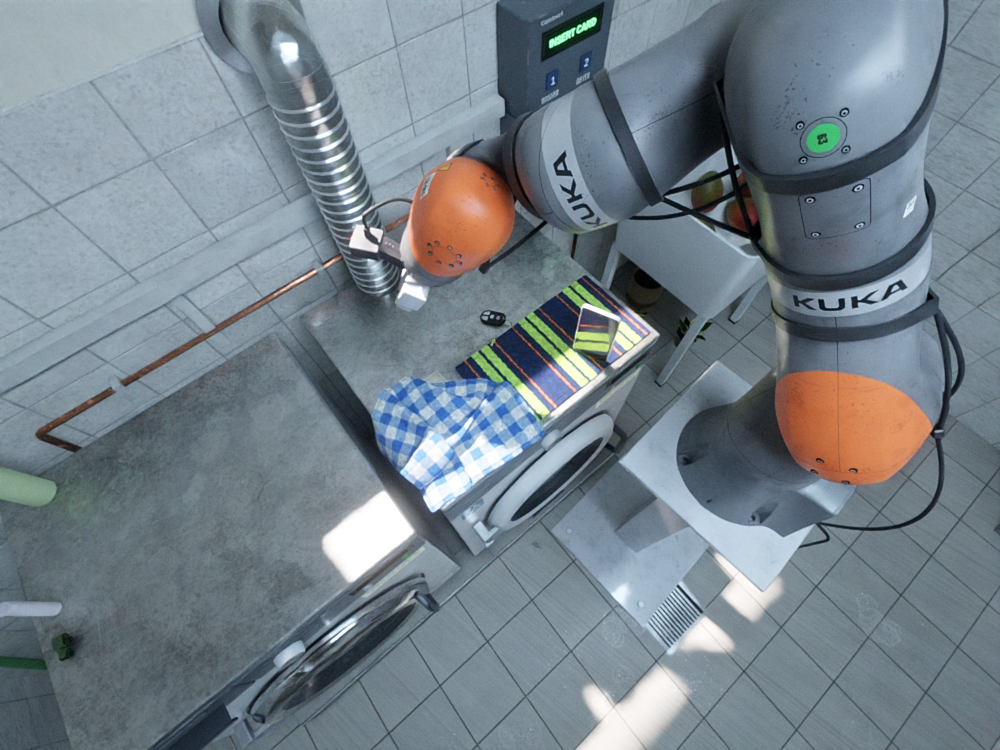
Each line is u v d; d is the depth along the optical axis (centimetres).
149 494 90.9
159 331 95.3
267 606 81.5
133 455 94.6
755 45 31.9
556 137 44.1
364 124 92.8
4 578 114.6
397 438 93.9
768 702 152.8
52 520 89.1
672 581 168.5
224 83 73.1
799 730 149.3
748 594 167.2
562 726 151.3
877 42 27.6
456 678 158.0
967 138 141.4
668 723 151.0
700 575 170.4
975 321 168.2
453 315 107.9
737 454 77.4
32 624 133.6
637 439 194.1
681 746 148.3
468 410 95.6
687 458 92.9
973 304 165.7
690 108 41.5
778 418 60.4
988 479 183.2
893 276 41.9
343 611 93.7
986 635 159.7
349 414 165.6
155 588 83.3
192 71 69.3
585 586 169.7
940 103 141.6
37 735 141.3
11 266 71.6
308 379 101.9
